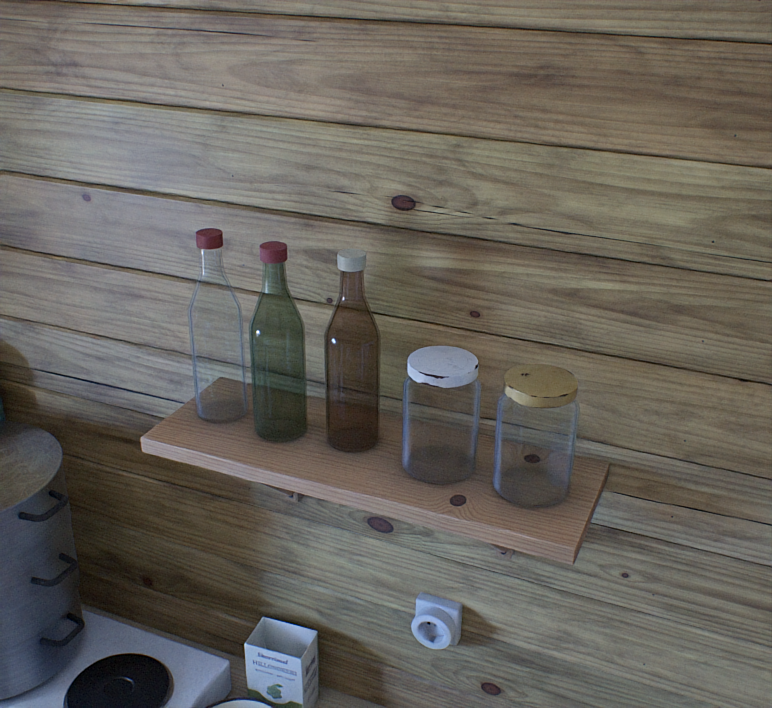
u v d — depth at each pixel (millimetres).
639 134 999
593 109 1008
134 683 1444
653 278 1056
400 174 1129
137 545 1607
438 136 1093
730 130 962
